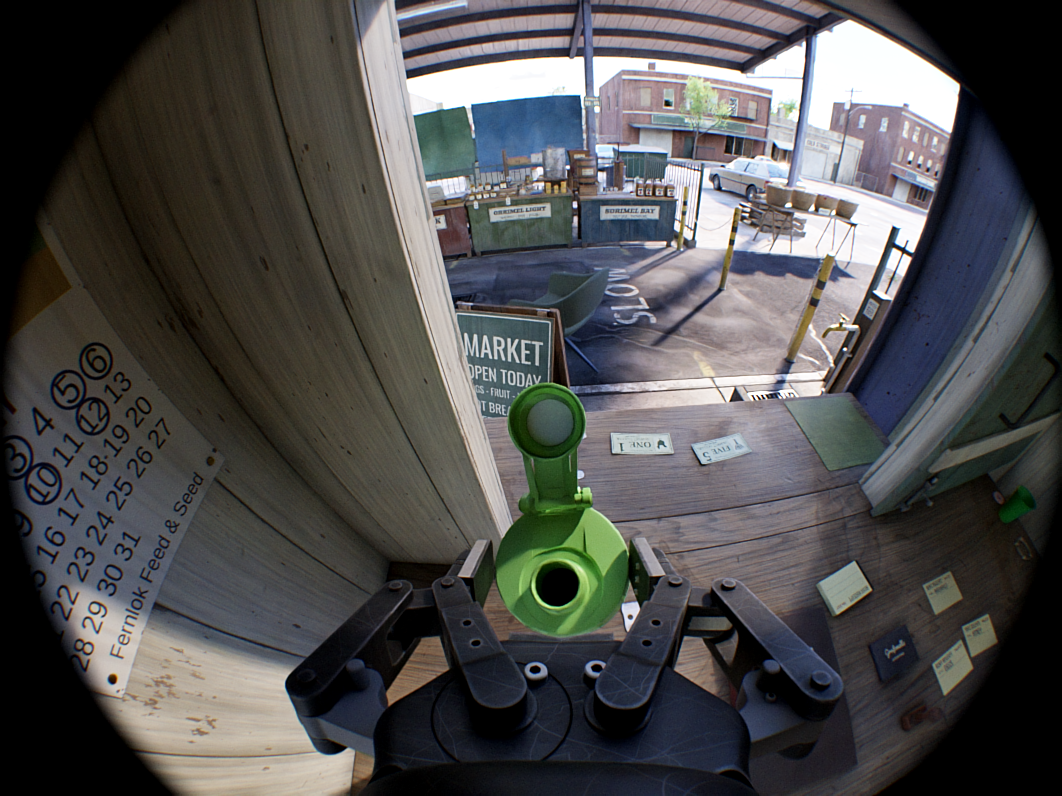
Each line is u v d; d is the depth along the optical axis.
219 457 0.267
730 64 6.003
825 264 1.816
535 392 0.168
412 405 0.308
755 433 0.789
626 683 0.054
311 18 0.098
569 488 0.159
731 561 0.559
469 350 1.621
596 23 4.980
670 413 0.874
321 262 0.208
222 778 0.134
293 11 0.092
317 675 0.057
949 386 0.372
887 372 0.828
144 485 0.176
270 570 0.314
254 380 0.283
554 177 4.141
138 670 0.117
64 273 0.101
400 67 0.171
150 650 0.137
